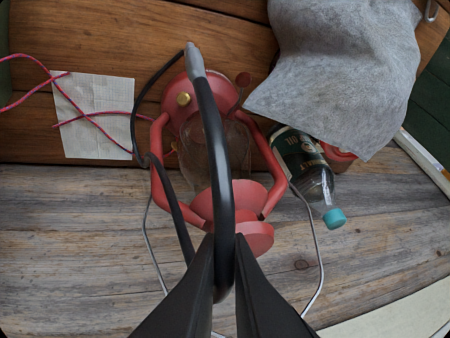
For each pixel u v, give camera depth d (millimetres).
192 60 121
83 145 430
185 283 62
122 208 440
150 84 371
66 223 388
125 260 371
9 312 265
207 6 317
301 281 433
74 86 350
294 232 508
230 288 86
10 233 338
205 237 87
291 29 304
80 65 331
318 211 583
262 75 414
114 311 317
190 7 313
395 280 481
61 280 321
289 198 585
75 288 320
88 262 351
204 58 370
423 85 921
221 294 87
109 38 316
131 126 409
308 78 297
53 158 433
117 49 329
